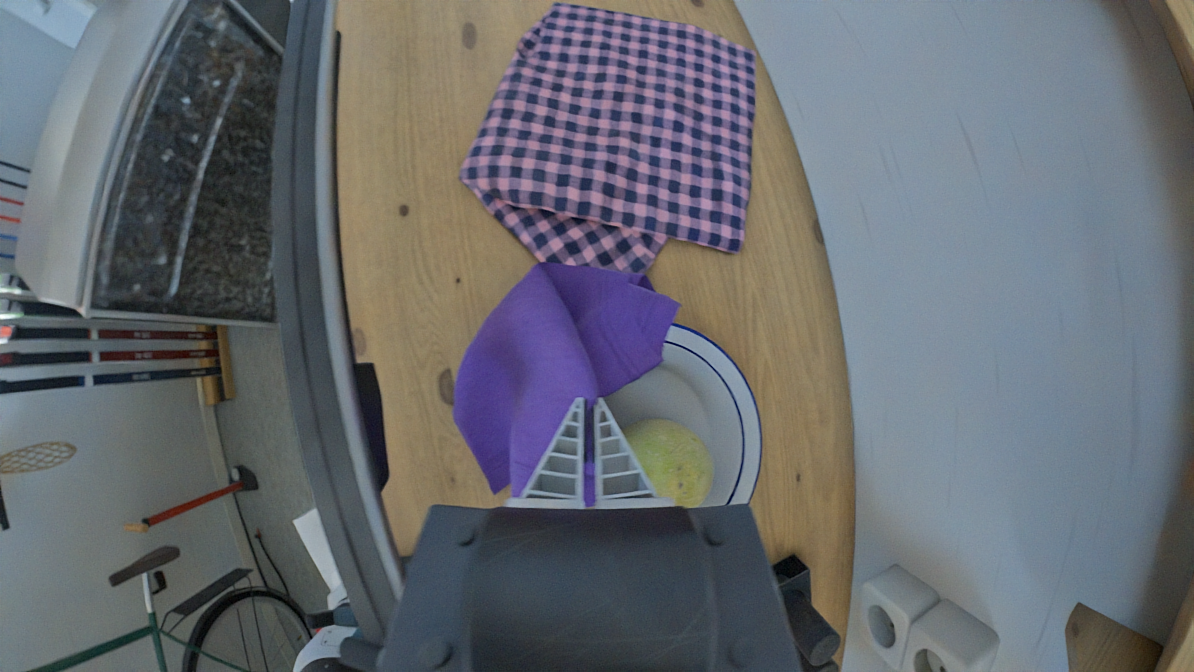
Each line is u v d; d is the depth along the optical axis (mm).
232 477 1163
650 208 263
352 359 195
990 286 122
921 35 111
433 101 276
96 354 546
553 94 265
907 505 210
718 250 277
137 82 268
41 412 340
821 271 277
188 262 543
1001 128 87
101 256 313
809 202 276
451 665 56
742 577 69
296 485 1174
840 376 278
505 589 55
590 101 269
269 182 747
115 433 640
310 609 1185
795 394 279
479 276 278
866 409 259
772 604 62
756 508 280
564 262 262
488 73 275
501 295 279
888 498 234
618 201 262
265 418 1170
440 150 277
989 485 129
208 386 1120
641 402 268
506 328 225
